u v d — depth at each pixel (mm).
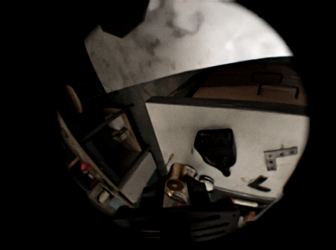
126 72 340
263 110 161
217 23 193
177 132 258
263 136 183
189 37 226
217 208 126
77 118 1343
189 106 207
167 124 256
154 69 299
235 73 484
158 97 257
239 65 655
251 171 238
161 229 107
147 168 1970
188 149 277
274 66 576
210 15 189
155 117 258
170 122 249
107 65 353
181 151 292
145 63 298
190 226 108
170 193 234
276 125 164
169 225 107
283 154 180
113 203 1509
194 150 270
